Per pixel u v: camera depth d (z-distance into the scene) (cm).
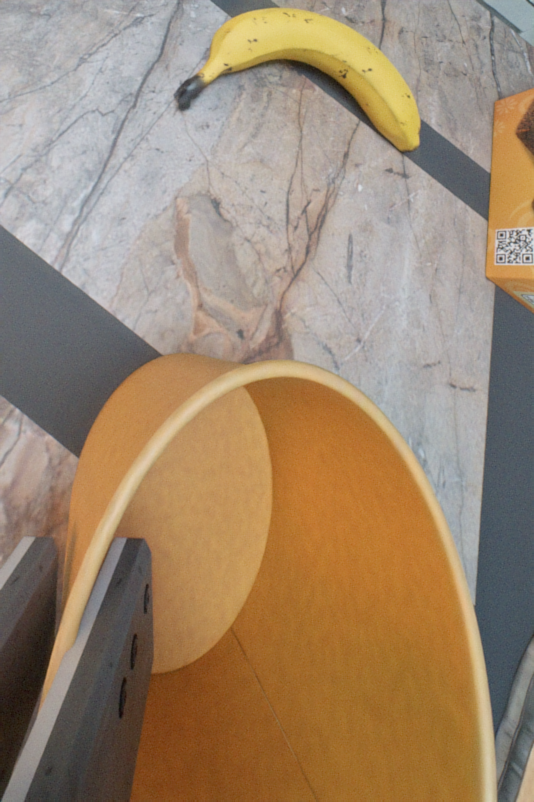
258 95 23.8
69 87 19.8
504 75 34.7
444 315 21.1
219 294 17.6
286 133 23.2
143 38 22.8
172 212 18.6
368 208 22.7
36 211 16.6
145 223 17.9
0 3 20.7
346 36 23.9
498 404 19.8
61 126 18.7
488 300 22.6
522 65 36.6
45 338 14.7
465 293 22.3
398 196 23.9
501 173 27.0
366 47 24.1
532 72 36.6
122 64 21.5
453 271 22.7
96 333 15.3
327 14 29.9
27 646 7.4
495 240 24.2
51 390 14.1
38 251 16.0
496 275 22.7
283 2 28.8
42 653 7.8
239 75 24.0
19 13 20.8
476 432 18.7
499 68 34.9
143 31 23.1
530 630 15.7
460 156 27.6
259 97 23.8
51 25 21.1
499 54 36.1
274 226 20.1
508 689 14.6
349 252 20.9
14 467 12.8
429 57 32.0
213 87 22.9
